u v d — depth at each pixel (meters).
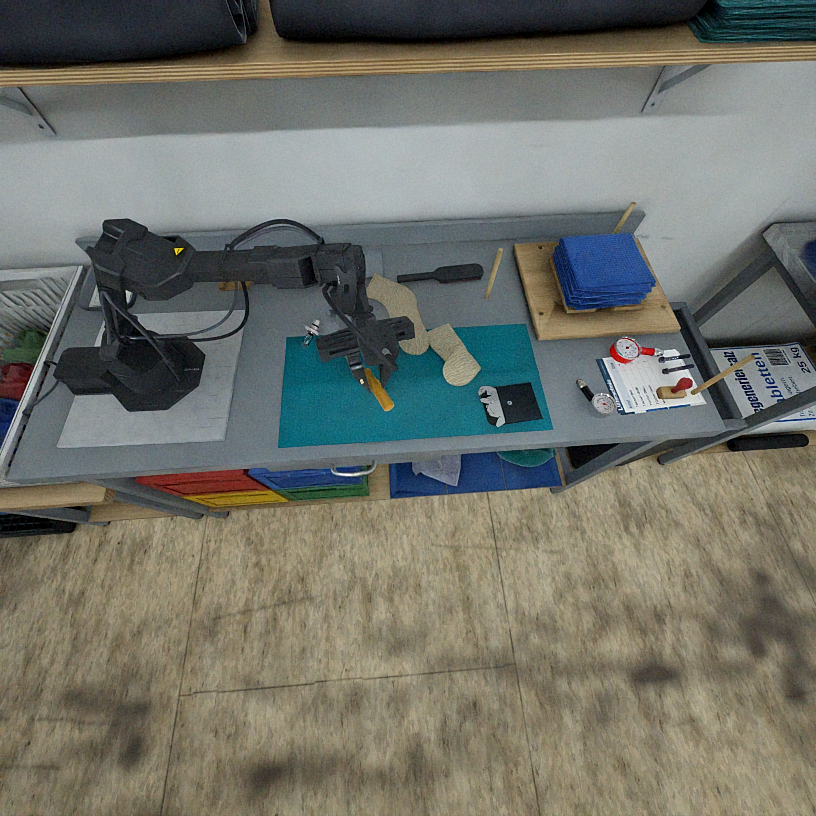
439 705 1.298
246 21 0.504
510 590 1.454
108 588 1.451
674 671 1.344
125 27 0.450
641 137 0.847
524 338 0.906
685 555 1.512
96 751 1.241
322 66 0.502
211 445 0.786
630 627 1.402
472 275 0.970
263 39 0.522
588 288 0.847
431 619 1.410
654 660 1.358
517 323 0.927
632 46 0.518
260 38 0.523
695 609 1.429
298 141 0.802
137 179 0.851
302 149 0.817
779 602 1.440
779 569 1.491
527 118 0.793
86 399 0.817
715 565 1.496
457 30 0.487
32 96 0.696
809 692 1.319
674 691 1.318
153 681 1.324
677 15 0.504
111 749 1.244
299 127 0.777
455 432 0.800
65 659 1.351
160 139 0.779
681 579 1.474
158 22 0.448
